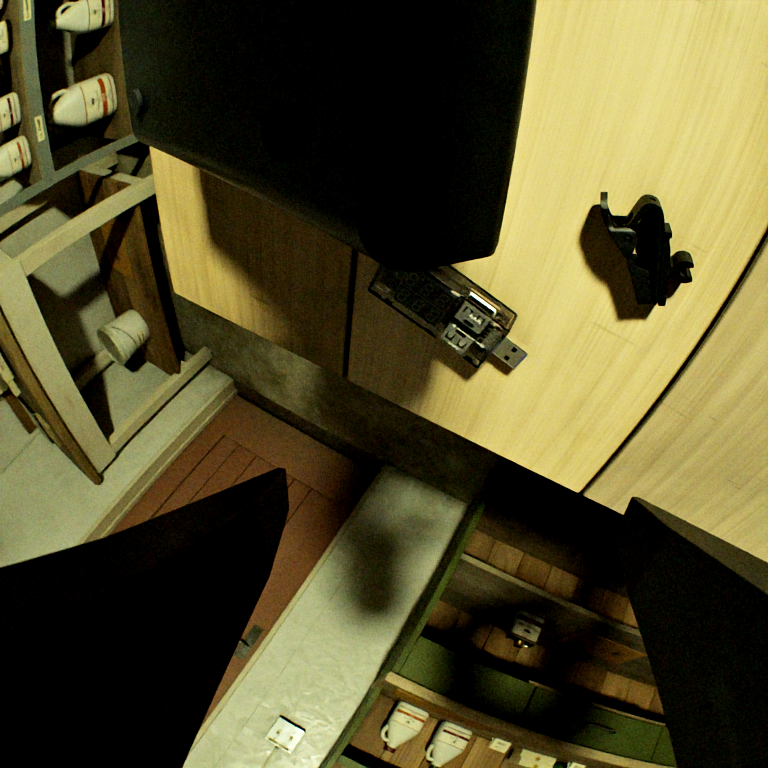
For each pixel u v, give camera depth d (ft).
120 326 5.833
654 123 0.370
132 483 5.855
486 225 0.283
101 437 5.420
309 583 5.397
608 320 0.561
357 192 0.229
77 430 4.927
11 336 3.412
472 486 6.092
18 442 5.628
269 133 0.245
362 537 5.913
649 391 0.594
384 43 0.171
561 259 0.541
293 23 0.186
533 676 4.786
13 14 1.885
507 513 5.510
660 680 0.184
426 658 3.588
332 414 6.572
